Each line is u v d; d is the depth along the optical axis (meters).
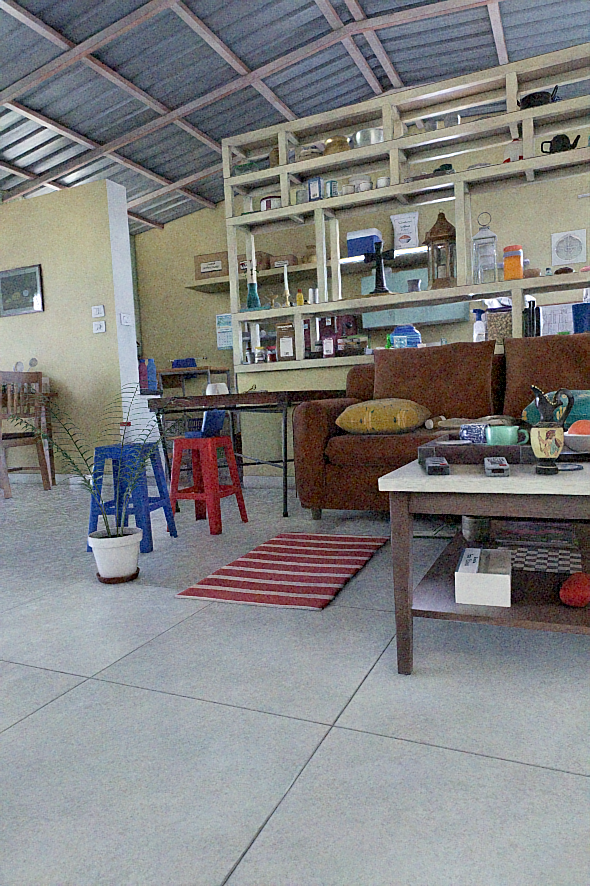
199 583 2.010
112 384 4.618
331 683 1.277
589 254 6.327
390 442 2.729
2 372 4.219
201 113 5.910
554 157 3.185
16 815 0.908
